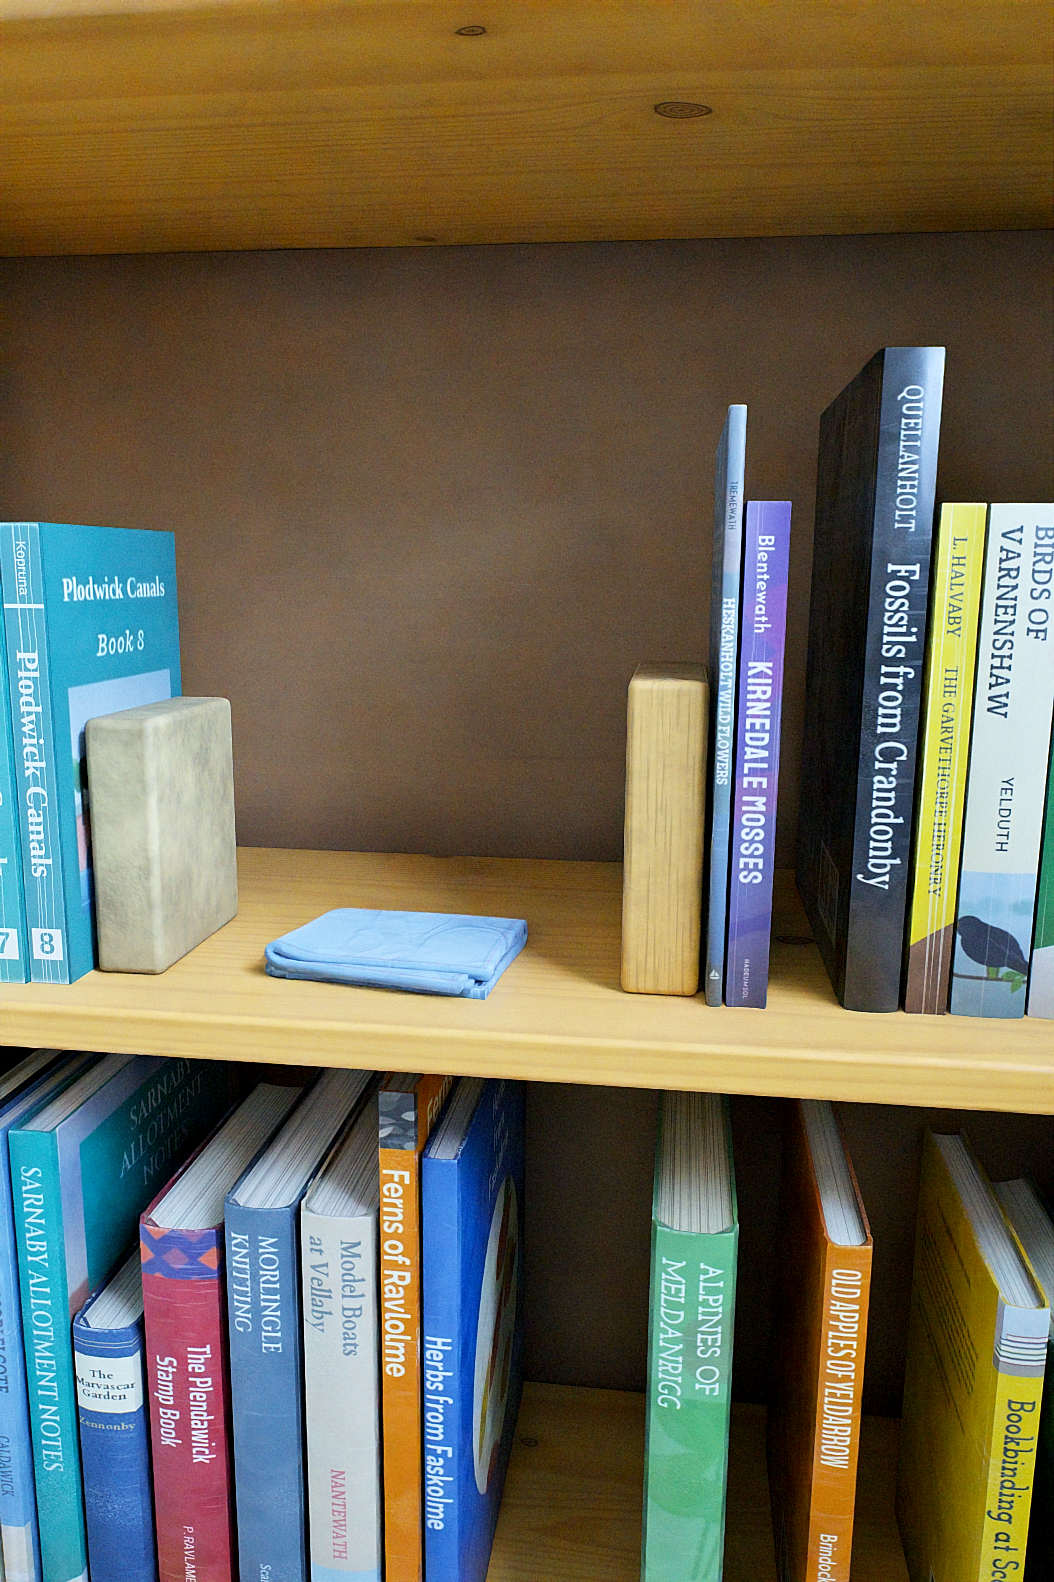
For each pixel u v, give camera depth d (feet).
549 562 2.216
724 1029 1.469
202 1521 1.790
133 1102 1.951
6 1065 2.363
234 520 2.281
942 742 1.458
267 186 1.815
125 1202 1.934
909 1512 2.066
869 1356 2.427
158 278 2.215
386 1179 1.641
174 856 1.658
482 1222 1.864
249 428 2.245
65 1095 1.839
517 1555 2.090
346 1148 1.864
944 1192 1.888
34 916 1.589
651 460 2.157
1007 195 1.826
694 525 2.168
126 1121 1.928
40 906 1.585
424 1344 1.695
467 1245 1.727
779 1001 1.565
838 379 2.089
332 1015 1.502
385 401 2.201
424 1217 1.657
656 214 1.941
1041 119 1.518
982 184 1.775
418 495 2.225
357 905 1.989
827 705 1.768
